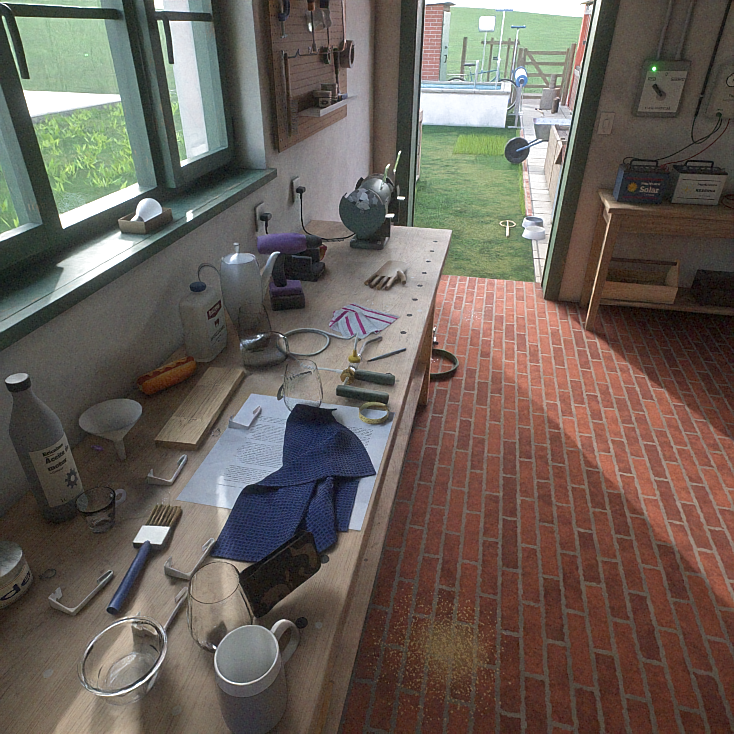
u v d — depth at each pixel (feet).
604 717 5.198
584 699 5.331
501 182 23.008
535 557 6.731
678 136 10.954
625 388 9.914
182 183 5.437
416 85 11.791
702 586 6.421
